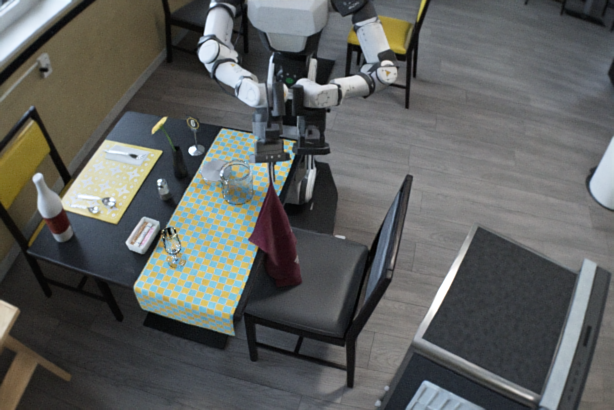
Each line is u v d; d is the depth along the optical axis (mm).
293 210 2502
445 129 3238
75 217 1677
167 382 2039
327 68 3641
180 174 1800
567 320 1408
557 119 3399
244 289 1511
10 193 1840
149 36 3445
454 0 4687
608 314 2279
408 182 1677
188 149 1925
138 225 1619
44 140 2029
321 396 2027
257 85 1422
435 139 3164
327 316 1778
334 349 2182
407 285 2419
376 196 2813
